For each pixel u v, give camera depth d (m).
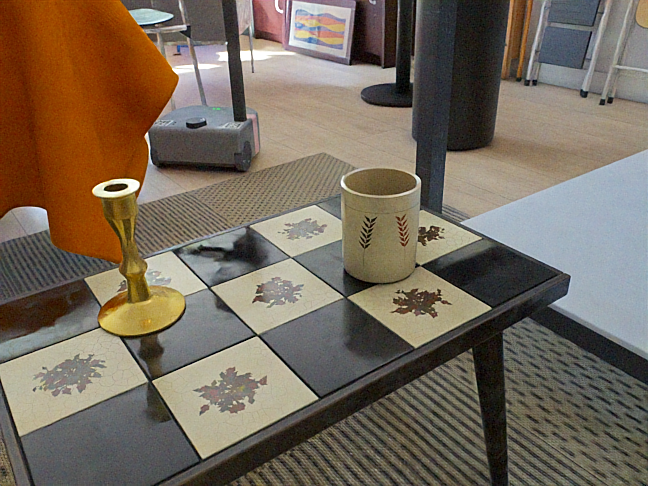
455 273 0.659
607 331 0.830
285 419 0.472
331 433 0.971
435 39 0.935
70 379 0.521
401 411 1.010
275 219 0.795
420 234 0.744
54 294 0.645
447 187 1.873
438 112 0.993
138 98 1.238
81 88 1.110
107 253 1.145
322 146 2.255
